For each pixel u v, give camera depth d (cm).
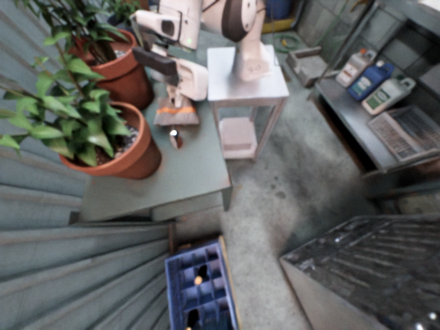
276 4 200.8
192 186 36.3
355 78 128.2
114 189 36.4
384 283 44.4
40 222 31.8
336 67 172.4
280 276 95.5
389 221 79.4
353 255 64.5
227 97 61.8
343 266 60.5
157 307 66.8
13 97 19.0
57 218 35.1
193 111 42.0
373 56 113.7
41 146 35.3
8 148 28.6
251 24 30.9
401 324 32.6
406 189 89.4
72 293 34.7
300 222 109.1
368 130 116.6
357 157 130.8
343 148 135.0
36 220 31.2
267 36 219.4
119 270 50.1
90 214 34.0
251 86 64.4
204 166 38.5
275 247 102.5
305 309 82.7
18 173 30.0
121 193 36.0
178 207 67.2
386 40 124.5
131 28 45.9
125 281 51.6
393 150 105.7
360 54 120.1
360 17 96.5
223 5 27.9
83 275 38.1
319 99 162.0
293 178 123.8
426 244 51.7
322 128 145.2
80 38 30.3
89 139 21.1
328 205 113.8
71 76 18.6
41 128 17.7
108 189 36.5
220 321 77.0
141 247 63.4
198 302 74.0
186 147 41.2
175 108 41.3
